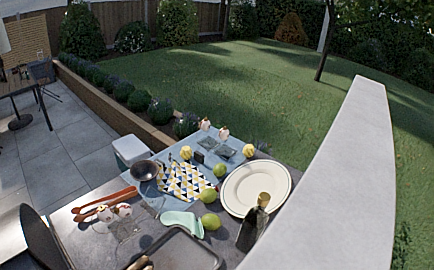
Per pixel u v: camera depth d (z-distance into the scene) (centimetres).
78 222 61.5
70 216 63.6
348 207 18.2
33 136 237.8
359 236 15.2
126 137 200.0
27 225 33.7
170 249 59.4
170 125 221.4
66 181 183.4
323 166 23.5
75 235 57.8
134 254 56.4
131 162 176.2
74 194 171.9
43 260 30.0
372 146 27.9
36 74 370.6
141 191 78.3
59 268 36.9
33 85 209.2
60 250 49.4
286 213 17.7
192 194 79.4
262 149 154.7
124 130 242.2
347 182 21.2
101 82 295.3
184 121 192.8
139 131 214.1
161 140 190.6
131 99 231.2
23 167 187.8
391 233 15.1
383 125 34.5
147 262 54.7
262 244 15.1
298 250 14.5
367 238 15.0
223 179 87.8
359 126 33.1
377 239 14.7
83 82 306.0
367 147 27.6
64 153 217.9
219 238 64.4
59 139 239.1
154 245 59.2
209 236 64.8
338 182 21.2
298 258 13.9
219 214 72.7
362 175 22.3
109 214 53.0
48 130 253.2
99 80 292.2
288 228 16.4
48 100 332.7
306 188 20.4
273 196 79.8
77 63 347.6
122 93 249.0
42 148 219.9
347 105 40.8
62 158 210.3
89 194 73.5
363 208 18.0
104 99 255.6
